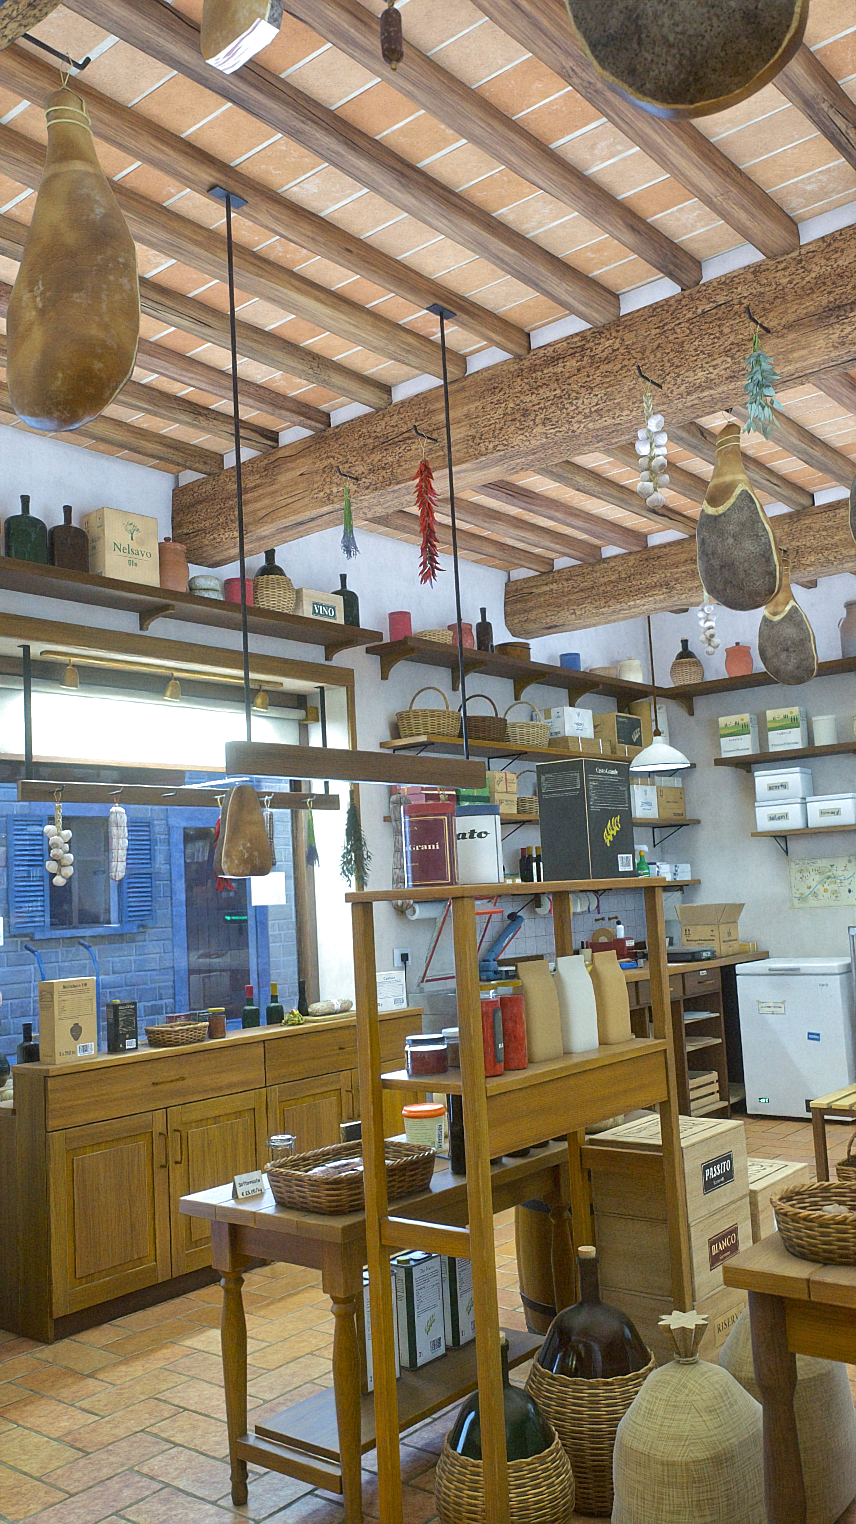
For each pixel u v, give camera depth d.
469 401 4.116
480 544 6.194
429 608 6.356
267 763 2.874
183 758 5.283
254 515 4.746
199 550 4.997
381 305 3.744
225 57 1.833
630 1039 2.892
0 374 4.076
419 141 2.944
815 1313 1.756
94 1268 3.995
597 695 7.576
